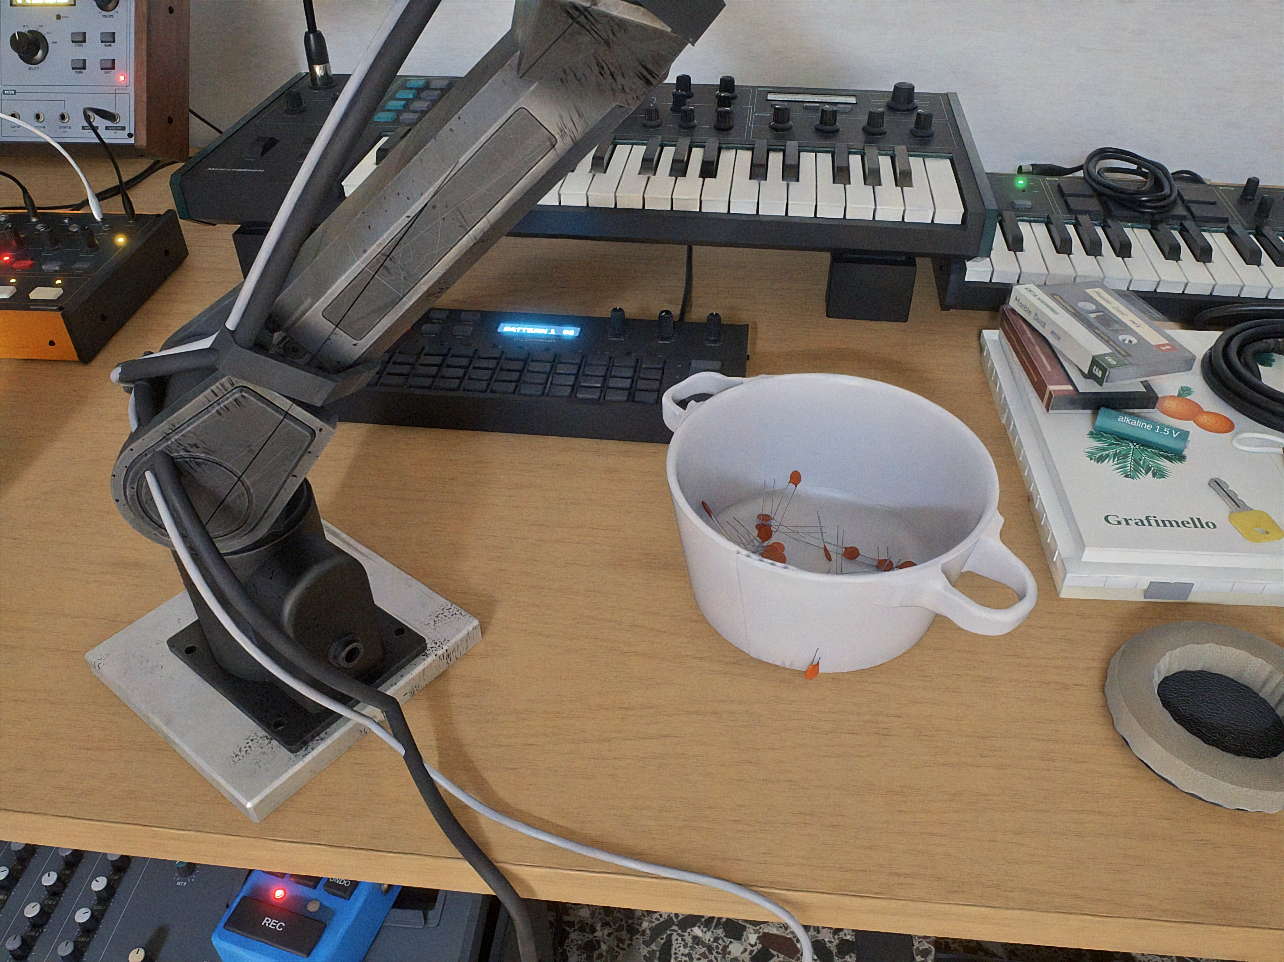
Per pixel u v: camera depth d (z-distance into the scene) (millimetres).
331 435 384
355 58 1016
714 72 989
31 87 777
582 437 644
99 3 755
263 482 390
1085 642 512
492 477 618
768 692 490
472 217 356
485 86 337
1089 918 401
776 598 458
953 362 712
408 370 655
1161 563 523
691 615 529
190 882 666
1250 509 537
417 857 425
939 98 847
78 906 653
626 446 641
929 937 1161
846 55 965
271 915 593
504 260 836
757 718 478
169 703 468
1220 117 962
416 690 488
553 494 605
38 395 692
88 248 766
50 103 777
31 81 776
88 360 718
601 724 476
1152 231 784
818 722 476
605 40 316
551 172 353
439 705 485
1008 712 479
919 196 697
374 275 364
